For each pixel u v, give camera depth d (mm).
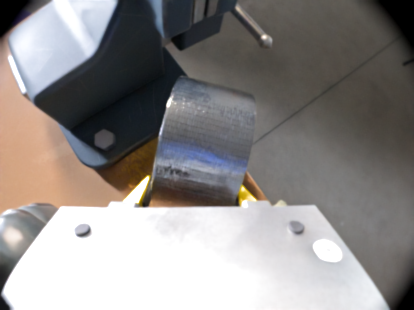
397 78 1372
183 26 110
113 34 122
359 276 59
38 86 126
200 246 70
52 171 184
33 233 109
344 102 1249
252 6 1305
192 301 53
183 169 111
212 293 55
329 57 1304
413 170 1235
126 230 75
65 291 53
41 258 61
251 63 1212
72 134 179
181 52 1169
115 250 67
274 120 1160
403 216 1160
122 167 193
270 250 69
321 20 1366
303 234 76
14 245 100
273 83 1205
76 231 71
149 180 139
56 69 128
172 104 110
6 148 182
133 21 122
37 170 183
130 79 172
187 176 112
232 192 116
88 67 133
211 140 109
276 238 74
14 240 102
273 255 67
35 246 65
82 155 177
